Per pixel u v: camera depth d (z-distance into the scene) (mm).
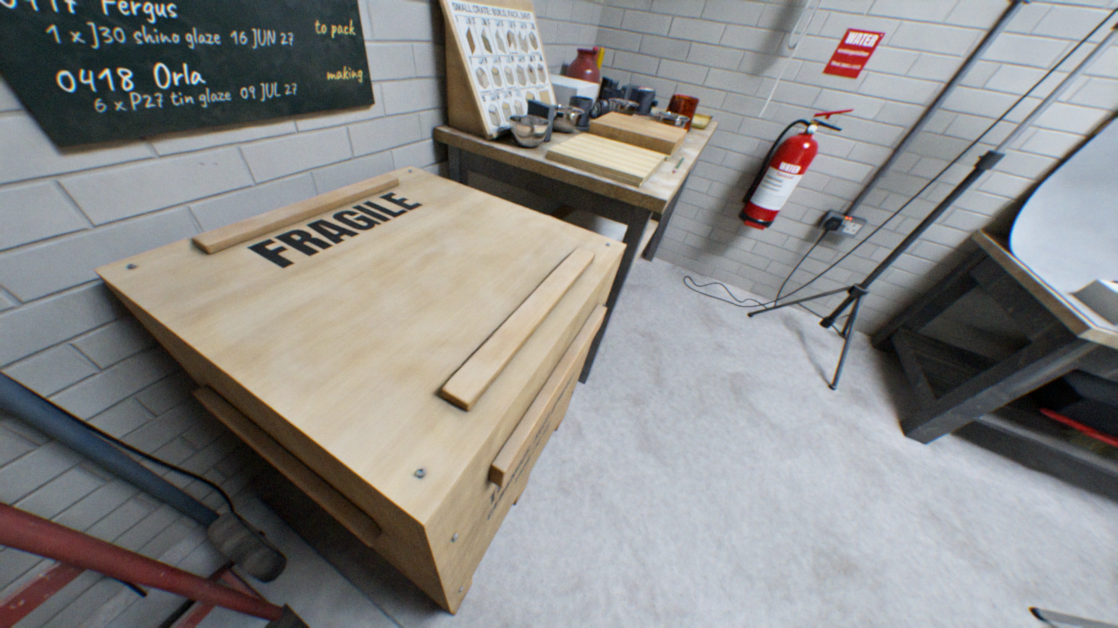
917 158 1341
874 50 1246
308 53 621
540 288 543
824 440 1248
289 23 579
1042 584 971
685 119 1213
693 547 935
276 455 503
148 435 663
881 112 1321
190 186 566
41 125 420
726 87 1506
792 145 1389
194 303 455
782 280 1823
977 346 1570
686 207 1859
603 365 1392
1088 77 1069
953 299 1439
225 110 553
